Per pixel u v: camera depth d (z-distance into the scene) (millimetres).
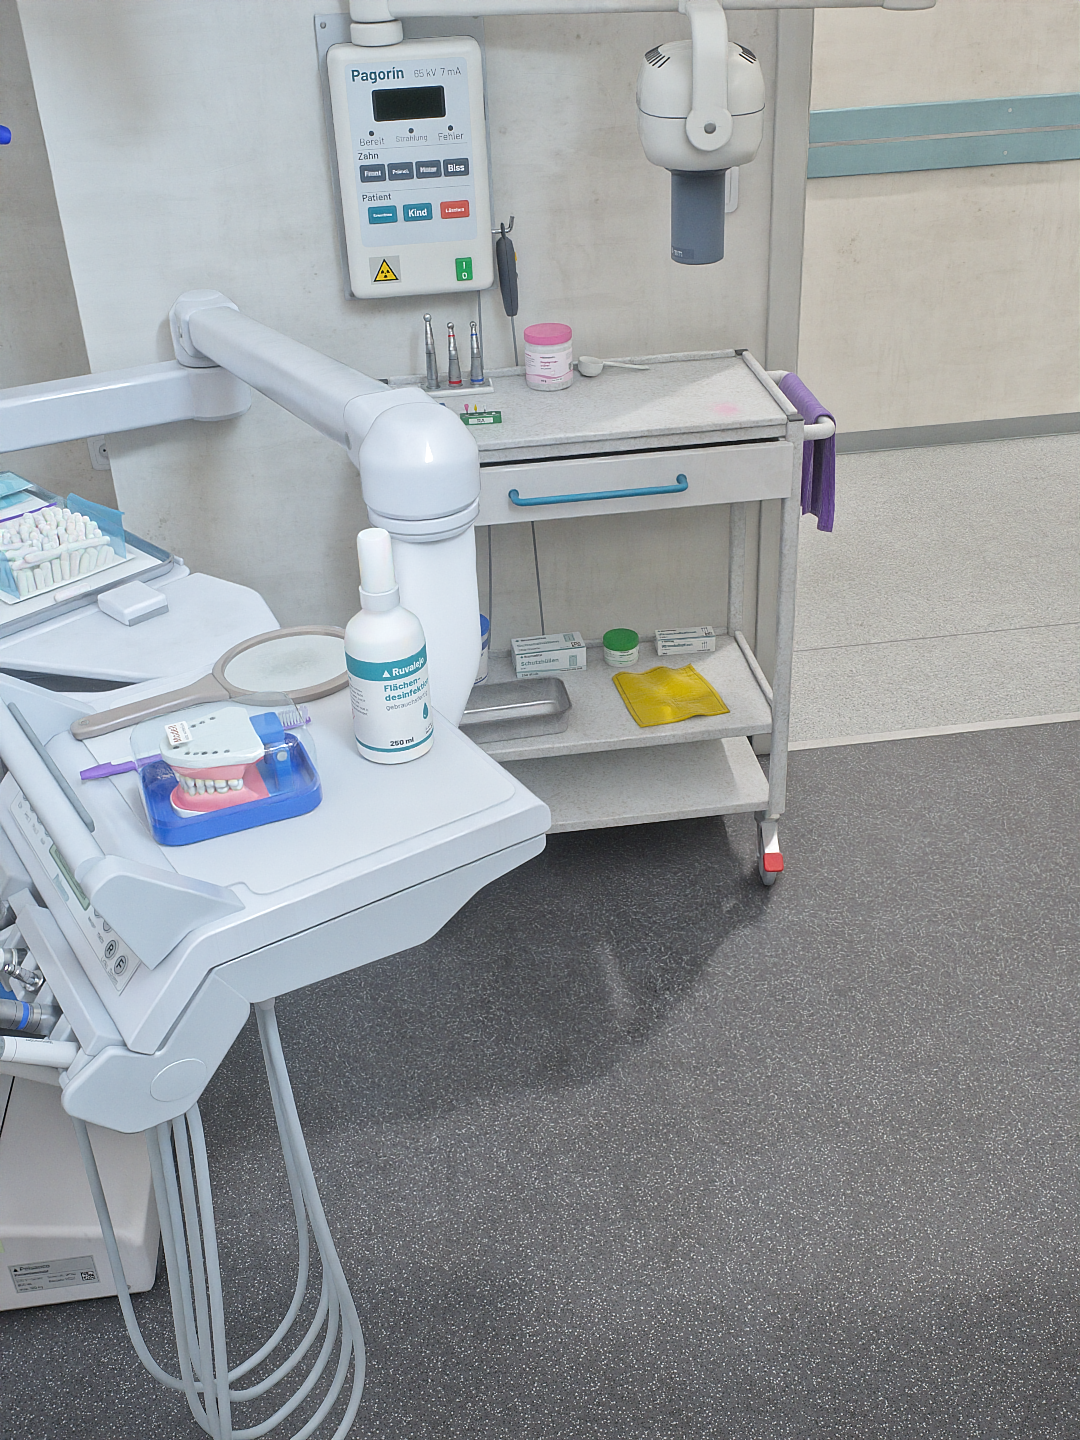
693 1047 2198
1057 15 3626
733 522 2530
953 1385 1717
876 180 3772
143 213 2238
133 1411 1733
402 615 1161
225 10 2115
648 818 2456
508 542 2586
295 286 2320
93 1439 1705
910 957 2346
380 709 1174
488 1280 1866
